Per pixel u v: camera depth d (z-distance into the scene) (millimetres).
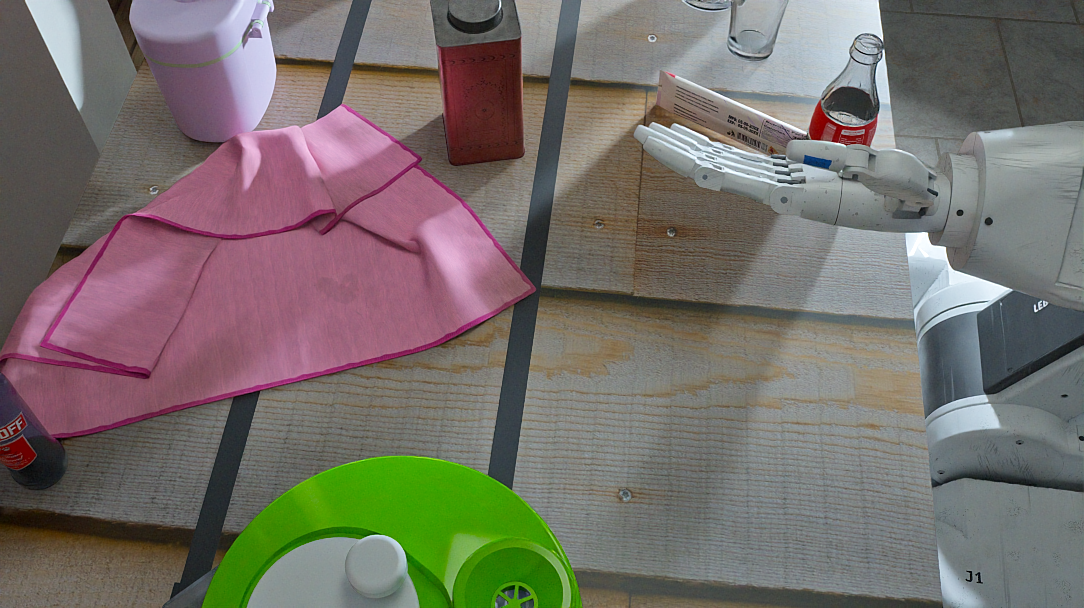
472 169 946
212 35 855
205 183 931
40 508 765
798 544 752
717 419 807
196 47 856
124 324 851
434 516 572
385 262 887
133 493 773
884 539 753
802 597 730
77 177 1082
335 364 833
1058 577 1098
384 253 893
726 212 919
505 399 817
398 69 1016
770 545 751
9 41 930
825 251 896
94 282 873
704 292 872
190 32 852
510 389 822
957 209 591
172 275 877
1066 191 572
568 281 878
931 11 2149
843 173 534
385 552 540
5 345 848
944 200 589
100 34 1032
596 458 789
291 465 786
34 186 1099
